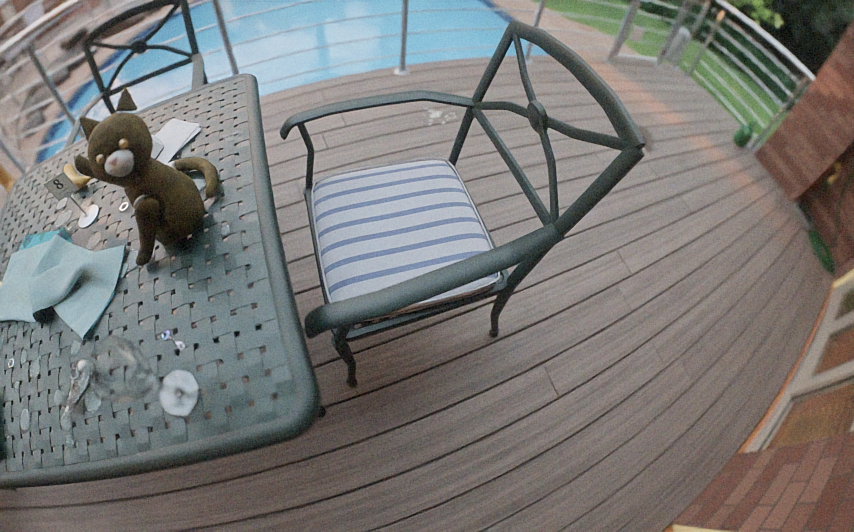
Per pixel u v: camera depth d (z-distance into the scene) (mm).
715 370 1164
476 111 826
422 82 1973
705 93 2586
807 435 796
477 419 1071
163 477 874
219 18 1253
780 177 1930
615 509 908
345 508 908
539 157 1693
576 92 2096
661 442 1023
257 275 483
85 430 337
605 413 1105
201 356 419
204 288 467
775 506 507
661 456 997
